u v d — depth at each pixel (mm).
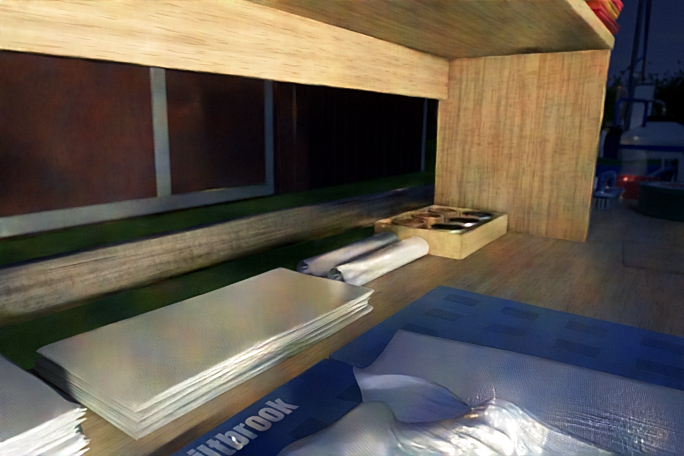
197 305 438
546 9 495
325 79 592
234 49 470
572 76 771
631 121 4177
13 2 316
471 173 890
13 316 526
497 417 245
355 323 463
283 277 522
